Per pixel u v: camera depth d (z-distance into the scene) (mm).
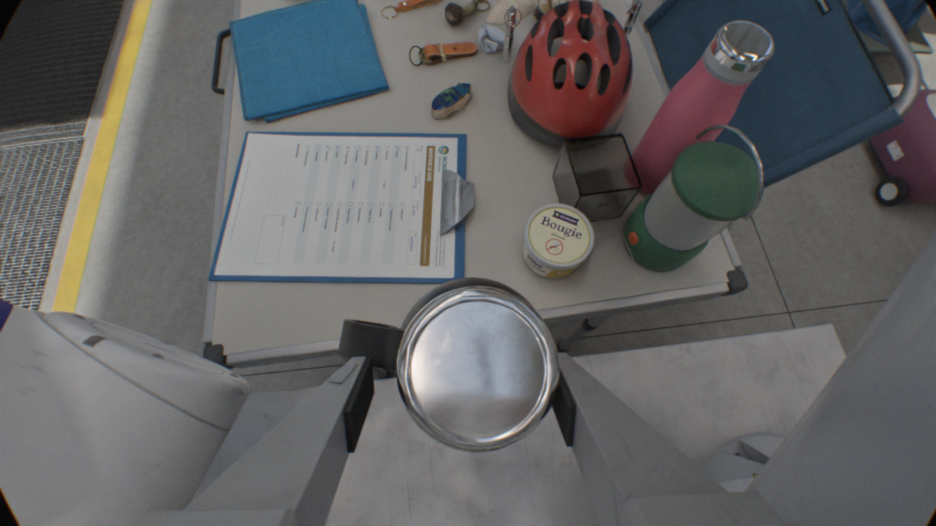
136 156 1395
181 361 315
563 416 126
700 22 850
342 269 507
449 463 489
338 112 601
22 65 1548
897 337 82
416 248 519
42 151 1400
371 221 532
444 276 507
